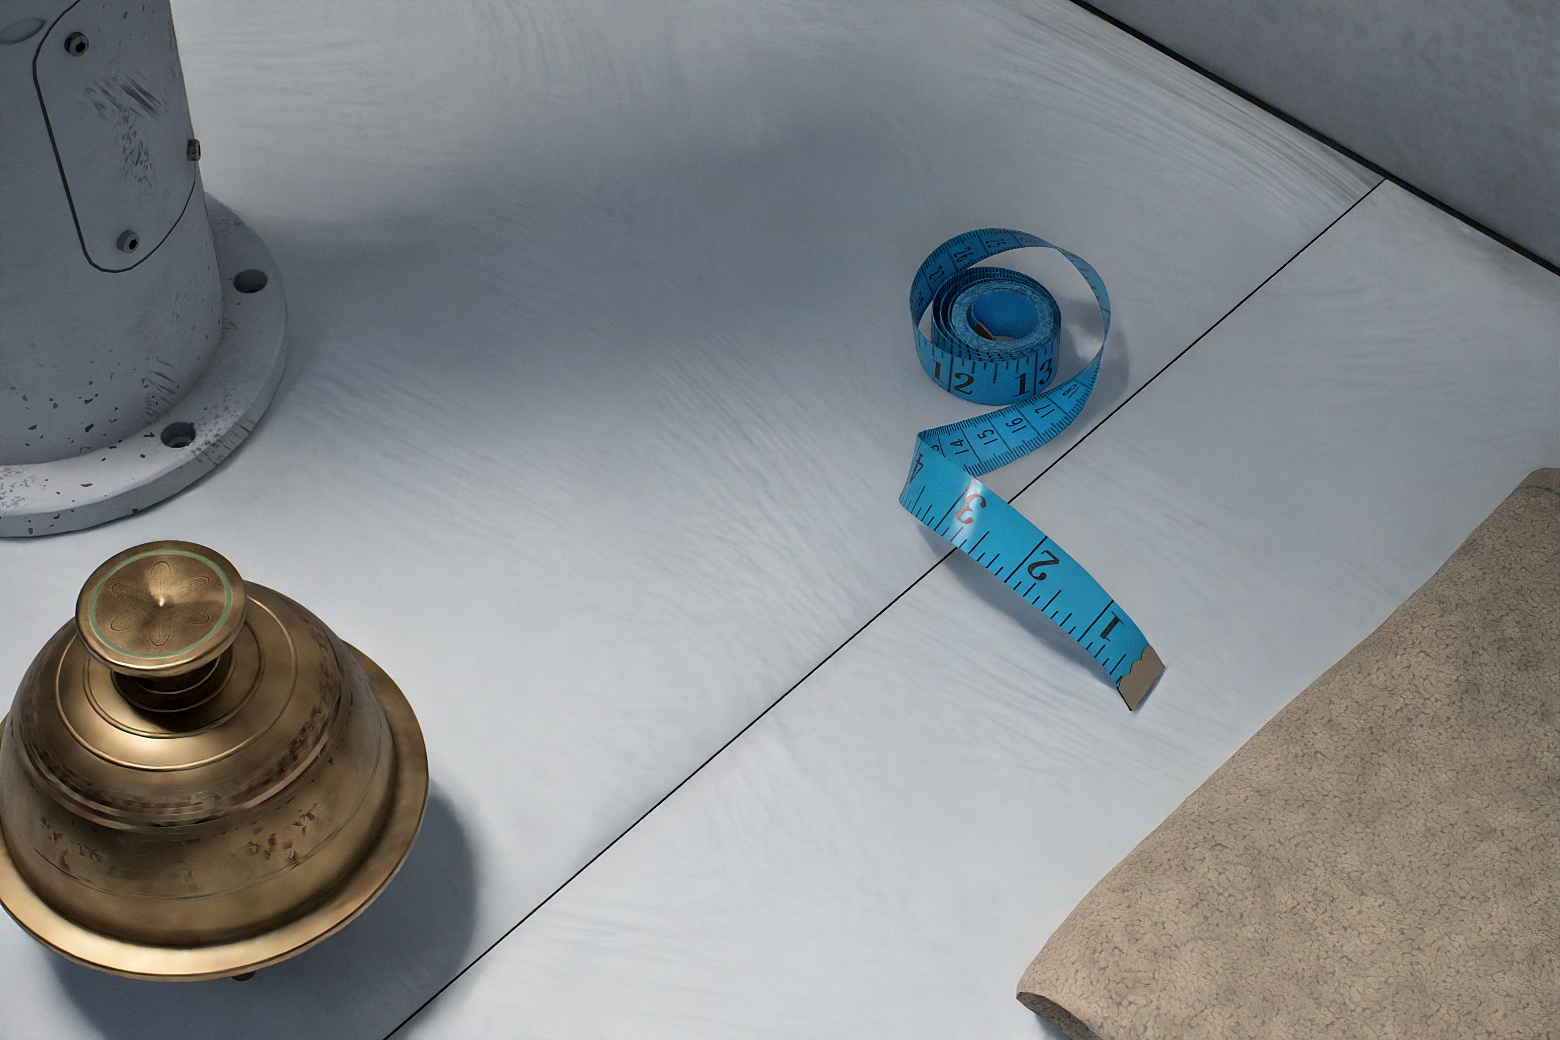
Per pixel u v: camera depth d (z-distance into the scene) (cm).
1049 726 81.0
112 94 78.9
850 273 90.9
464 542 84.9
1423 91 94.2
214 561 71.2
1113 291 90.4
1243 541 84.7
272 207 92.8
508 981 76.4
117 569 71.1
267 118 95.1
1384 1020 73.6
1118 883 75.5
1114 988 73.3
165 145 81.8
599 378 88.5
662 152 94.0
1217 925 74.7
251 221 92.4
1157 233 91.8
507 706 81.5
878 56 96.6
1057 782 79.9
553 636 82.9
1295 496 85.6
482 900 77.9
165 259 83.5
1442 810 77.2
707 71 96.2
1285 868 75.8
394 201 92.9
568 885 78.1
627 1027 75.6
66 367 83.2
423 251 91.6
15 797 72.3
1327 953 74.7
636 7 98.0
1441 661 79.4
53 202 79.5
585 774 80.2
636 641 82.8
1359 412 87.5
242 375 87.2
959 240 88.0
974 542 81.3
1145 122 94.7
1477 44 91.8
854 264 91.1
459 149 94.2
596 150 94.1
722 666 82.2
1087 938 74.3
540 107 95.3
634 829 79.1
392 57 96.7
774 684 81.9
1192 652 82.4
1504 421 87.2
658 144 94.3
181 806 70.6
